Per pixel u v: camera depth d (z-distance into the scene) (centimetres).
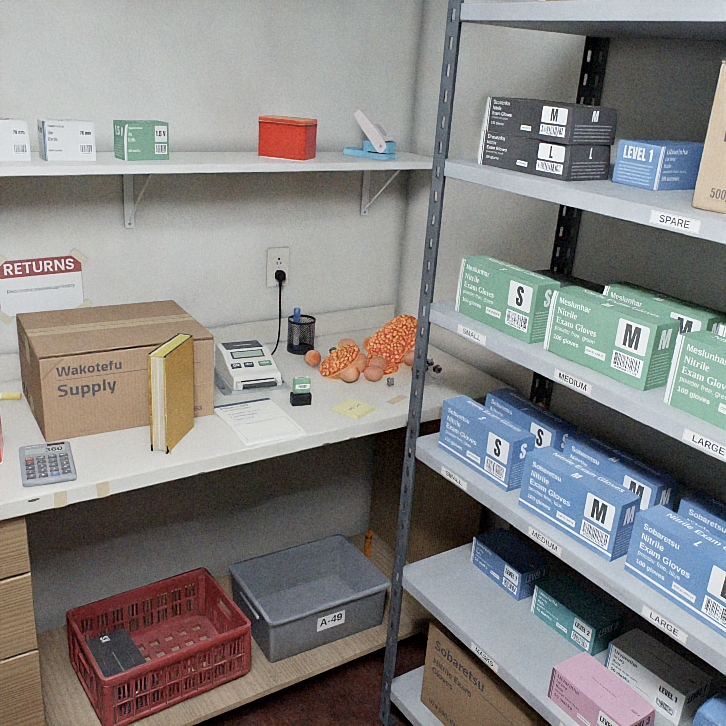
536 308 155.2
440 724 204.7
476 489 172.0
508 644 180.1
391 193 246.7
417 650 248.8
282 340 240.6
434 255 171.9
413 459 189.6
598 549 150.1
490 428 171.6
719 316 141.2
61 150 174.3
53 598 228.6
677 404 131.6
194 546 250.1
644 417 132.4
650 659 167.3
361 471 279.4
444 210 235.9
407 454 191.4
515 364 220.1
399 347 221.7
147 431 178.9
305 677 218.6
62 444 166.4
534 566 195.9
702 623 133.4
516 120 153.7
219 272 223.2
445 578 201.7
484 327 165.8
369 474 282.1
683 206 127.0
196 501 244.8
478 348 232.1
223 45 202.5
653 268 178.5
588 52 184.8
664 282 176.7
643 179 143.8
